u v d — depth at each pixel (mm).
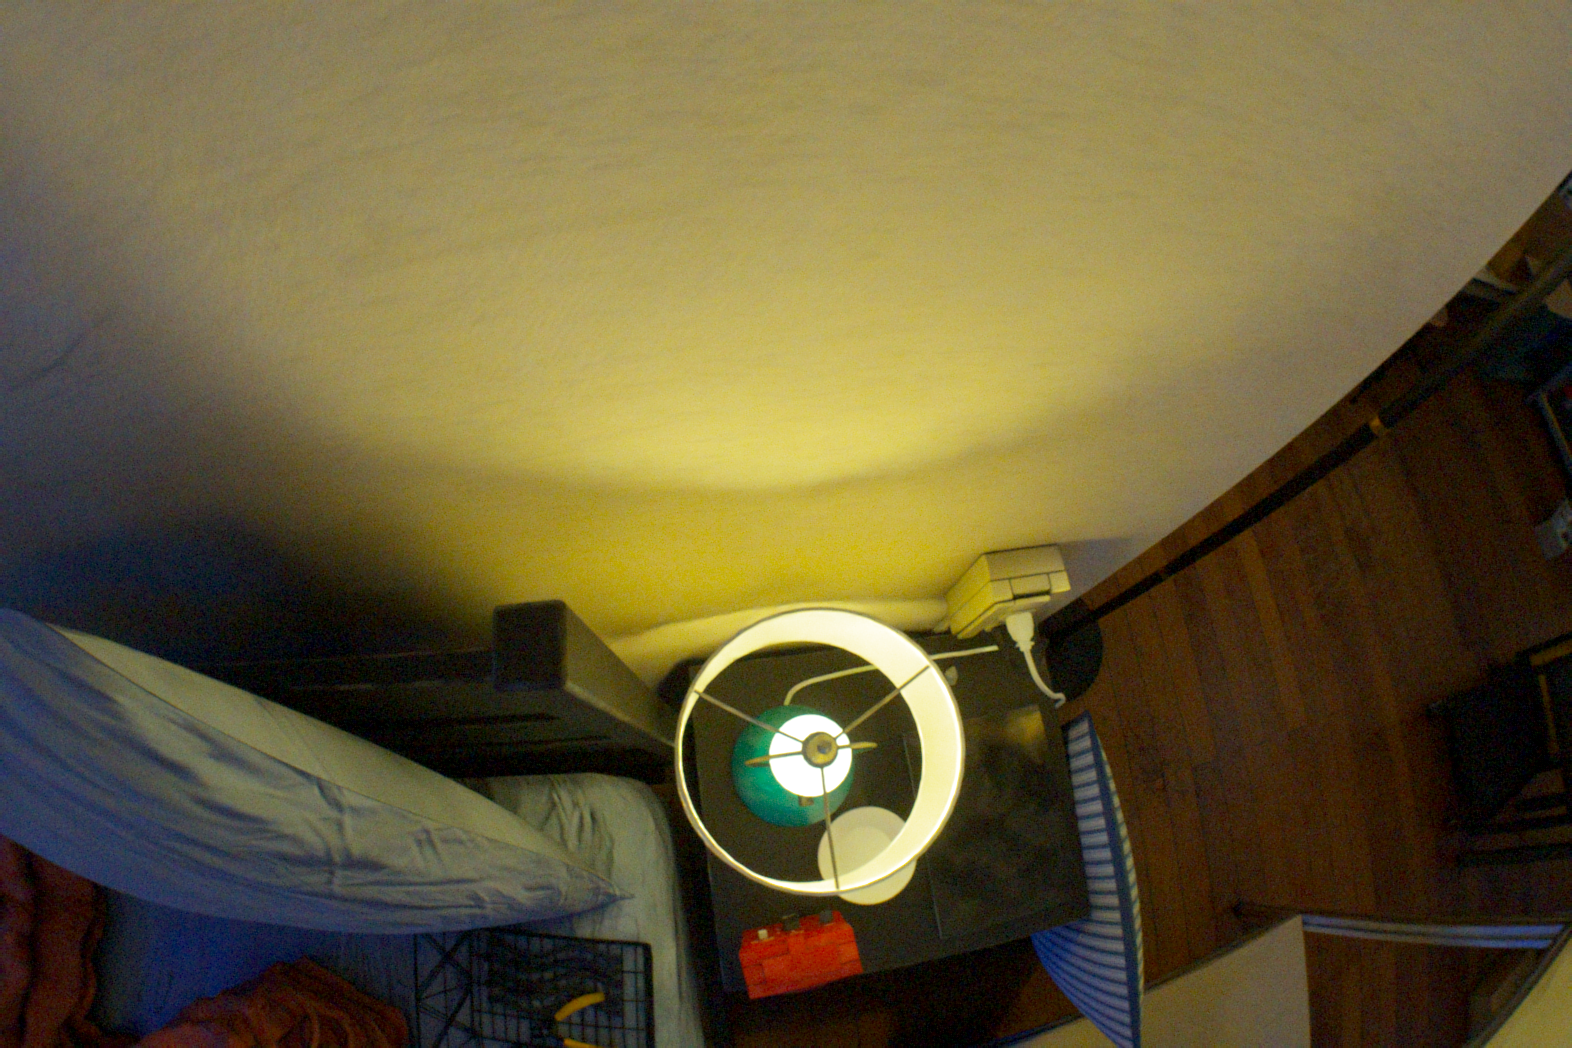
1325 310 240
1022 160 170
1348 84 124
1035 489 414
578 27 119
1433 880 1026
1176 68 133
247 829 180
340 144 131
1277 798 1164
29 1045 309
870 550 485
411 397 240
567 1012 566
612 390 261
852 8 123
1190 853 1128
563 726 468
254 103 110
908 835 436
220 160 120
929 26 128
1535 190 135
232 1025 381
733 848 655
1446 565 1408
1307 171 162
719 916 624
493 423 268
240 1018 388
